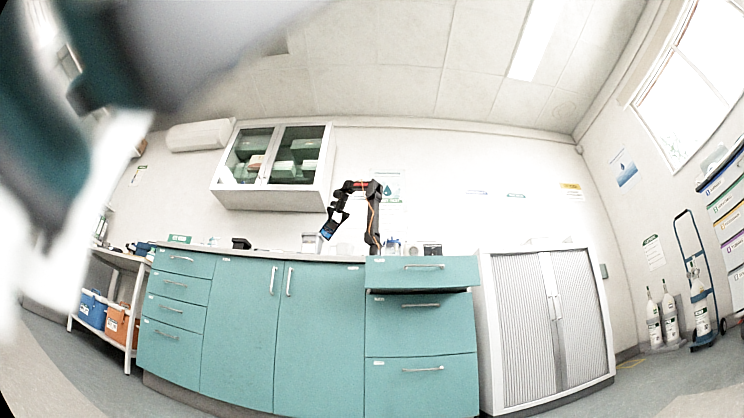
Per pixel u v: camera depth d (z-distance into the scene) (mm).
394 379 943
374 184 1432
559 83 2112
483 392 1103
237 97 2274
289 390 881
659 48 1109
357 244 1875
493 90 2286
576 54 1793
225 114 2445
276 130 2013
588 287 1313
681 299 1066
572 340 1145
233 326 1002
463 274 1077
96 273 1289
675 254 1219
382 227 1953
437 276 1070
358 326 1059
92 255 1182
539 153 2472
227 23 71
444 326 1072
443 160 2329
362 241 1889
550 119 2539
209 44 68
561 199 2177
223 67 79
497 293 1311
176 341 909
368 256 1104
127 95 54
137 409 474
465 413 859
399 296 1139
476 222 2012
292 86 2240
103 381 499
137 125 158
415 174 2229
